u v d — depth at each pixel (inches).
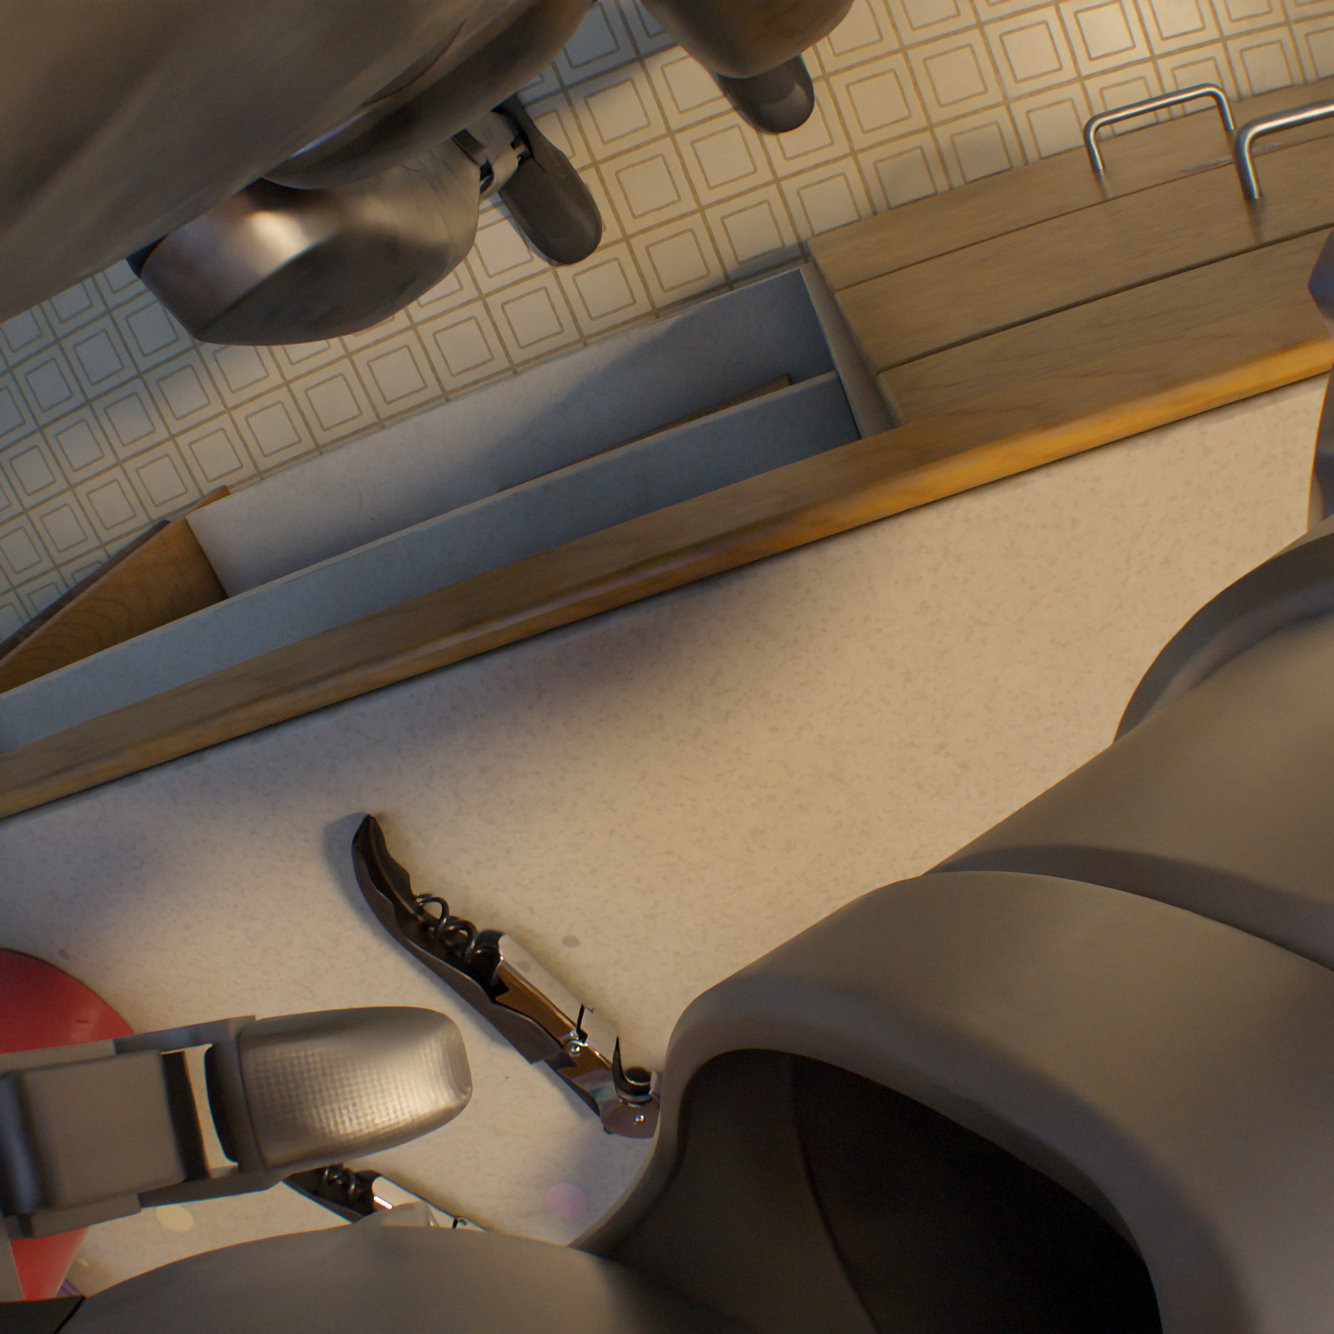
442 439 41.27
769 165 40.18
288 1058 6.00
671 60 38.75
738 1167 2.43
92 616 36.26
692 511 10.03
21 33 2.79
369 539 43.21
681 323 38.85
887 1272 2.39
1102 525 8.77
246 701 10.22
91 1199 5.10
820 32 18.41
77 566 49.42
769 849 10.34
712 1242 2.43
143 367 45.09
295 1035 6.09
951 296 21.11
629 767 10.06
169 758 10.49
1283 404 8.21
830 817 10.14
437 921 10.96
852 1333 2.56
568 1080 11.32
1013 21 37.09
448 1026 6.43
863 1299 2.58
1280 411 8.23
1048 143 38.92
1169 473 8.54
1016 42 37.42
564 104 39.69
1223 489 8.55
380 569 26.39
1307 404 8.18
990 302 19.51
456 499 42.26
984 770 9.82
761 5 15.51
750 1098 2.35
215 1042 6.02
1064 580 9.00
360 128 12.81
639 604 9.45
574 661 9.64
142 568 39.78
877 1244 2.37
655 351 39.34
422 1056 6.20
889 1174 2.17
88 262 7.23
